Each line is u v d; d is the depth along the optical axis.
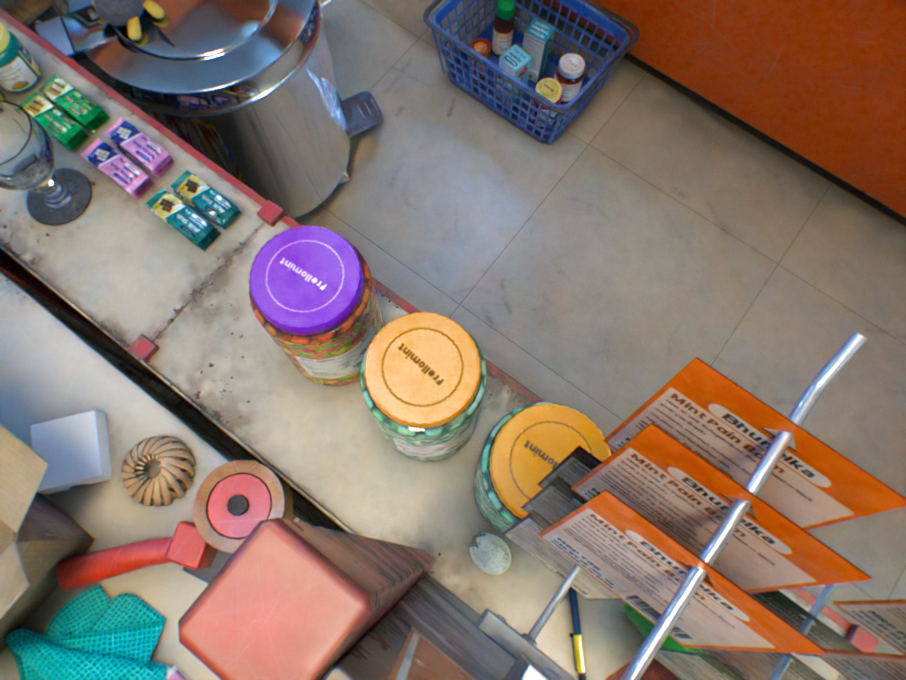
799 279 1.765
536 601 0.771
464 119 1.906
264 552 0.101
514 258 1.776
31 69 0.956
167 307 0.877
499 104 1.917
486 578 0.778
